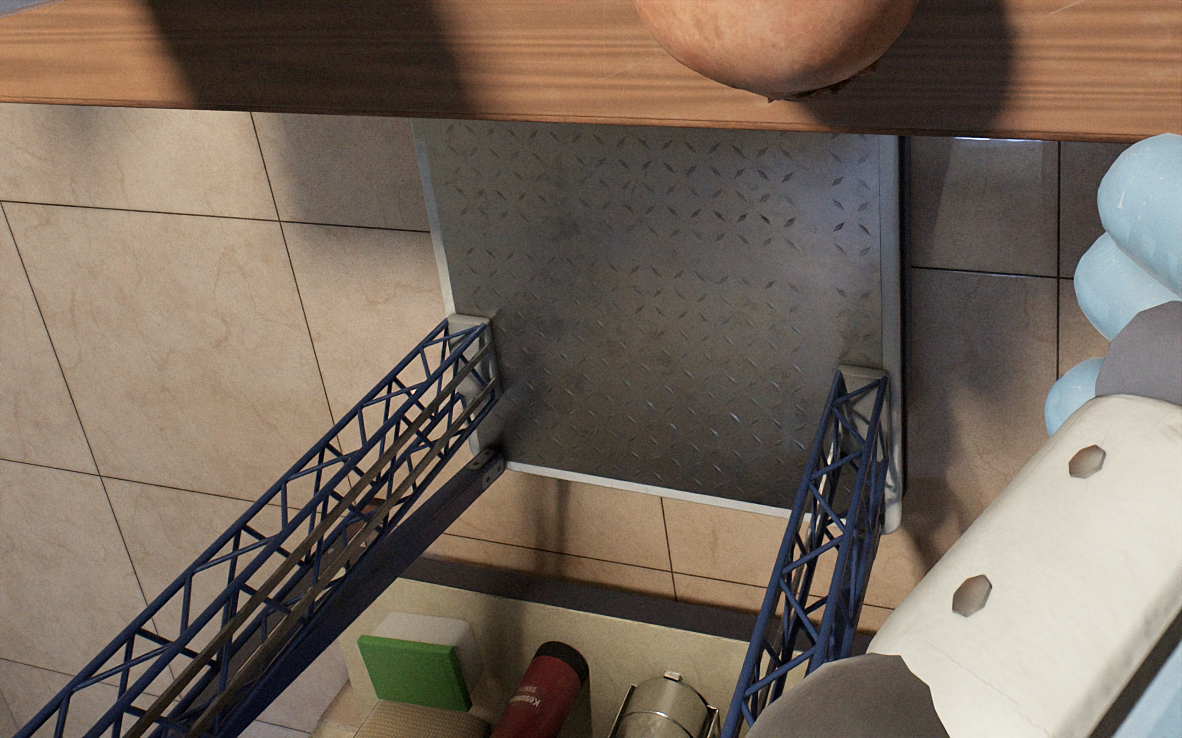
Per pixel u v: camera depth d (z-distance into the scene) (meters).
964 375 1.172
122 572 1.770
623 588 1.443
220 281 1.458
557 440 1.129
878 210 0.924
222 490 1.617
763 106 0.272
